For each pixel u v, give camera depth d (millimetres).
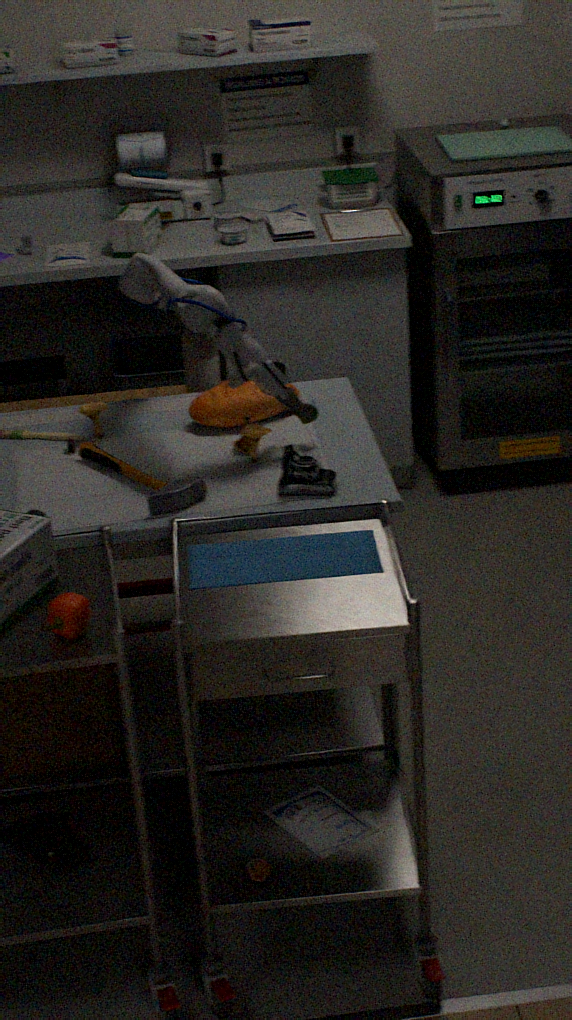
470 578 5076
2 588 3166
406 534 5368
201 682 3148
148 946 3654
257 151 5690
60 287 5760
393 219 5372
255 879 3393
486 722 4363
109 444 3973
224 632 3133
